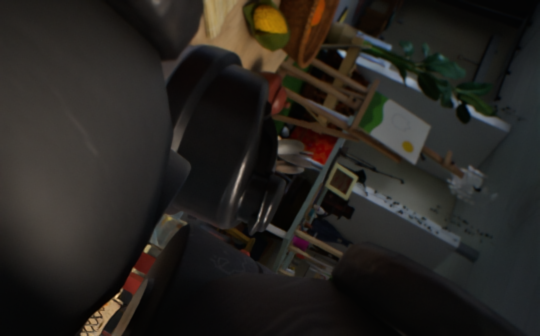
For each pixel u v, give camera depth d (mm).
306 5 701
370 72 5131
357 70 4954
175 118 202
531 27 6107
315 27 871
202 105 203
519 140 4280
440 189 5813
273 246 5613
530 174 3622
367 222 4535
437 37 6820
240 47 689
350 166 5986
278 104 792
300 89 5168
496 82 6437
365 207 4364
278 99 785
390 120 2874
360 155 6042
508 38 6746
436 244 4174
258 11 610
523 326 2649
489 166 4906
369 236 4702
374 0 7184
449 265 4823
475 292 3717
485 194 4282
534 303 2639
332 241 5080
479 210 4591
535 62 5046
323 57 5509
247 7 609
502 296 3147
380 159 6009
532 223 3174
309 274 5489
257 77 210
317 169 4212
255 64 802
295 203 4489
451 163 2835
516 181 3871
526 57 5529
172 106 202
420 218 4148
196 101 203
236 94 202
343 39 4837
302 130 5462
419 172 5916
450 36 6819
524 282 2897
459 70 4491
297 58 794
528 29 6209
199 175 215
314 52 878
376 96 2902
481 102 4525
